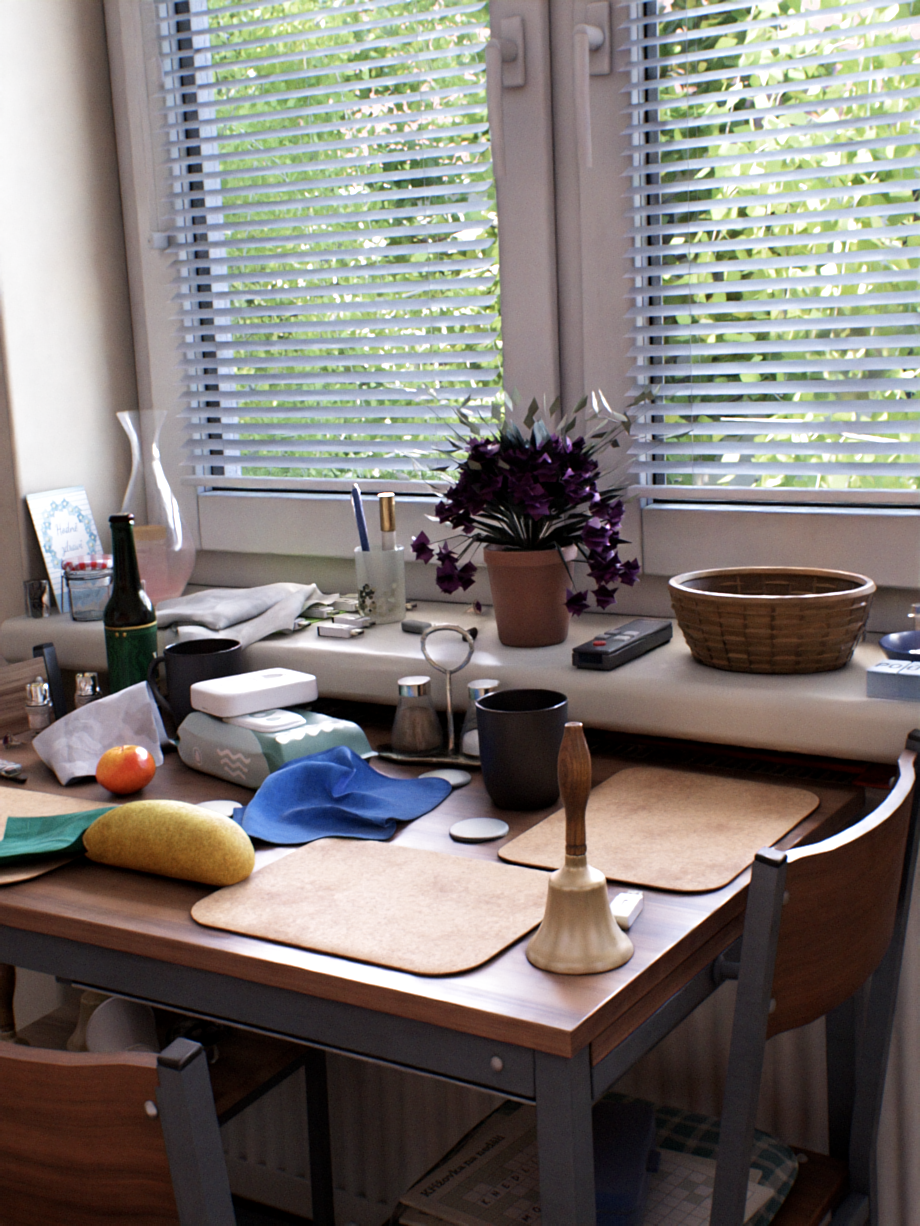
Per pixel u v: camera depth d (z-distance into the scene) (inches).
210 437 92.77
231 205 87.18
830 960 51.55
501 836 59.60
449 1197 59.73
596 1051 45.81
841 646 65.71
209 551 93.60
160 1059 37.49
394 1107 80.98
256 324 87.49
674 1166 60.98
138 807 58.02
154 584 92.74
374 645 75.76
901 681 63.98
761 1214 59.37
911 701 61.03
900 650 66.71
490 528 74.83
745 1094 49.19
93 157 91.26
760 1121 69.67
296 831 61.53
